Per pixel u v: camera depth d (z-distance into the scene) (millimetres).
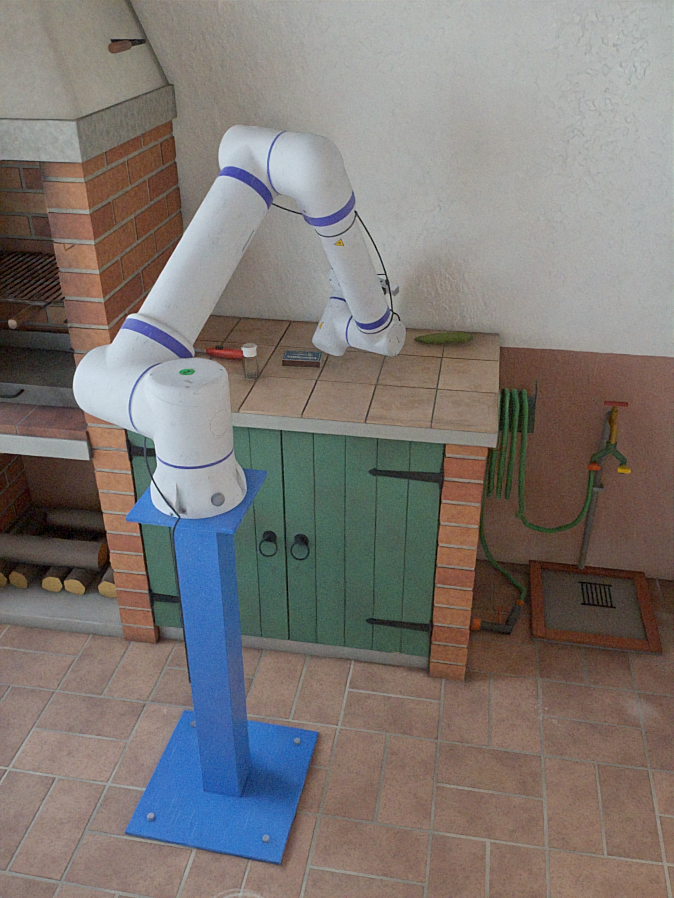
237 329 2639
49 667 2611
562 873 2028
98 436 2316
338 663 2622
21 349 2779
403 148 2392
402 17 2225
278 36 2298
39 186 2554
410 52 2264
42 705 2479
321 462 2245
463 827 2136
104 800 2200
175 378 1604
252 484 1803
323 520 2343
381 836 2113
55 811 2171
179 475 1663
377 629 2517
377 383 2326
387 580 2415
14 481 3149
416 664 2598
